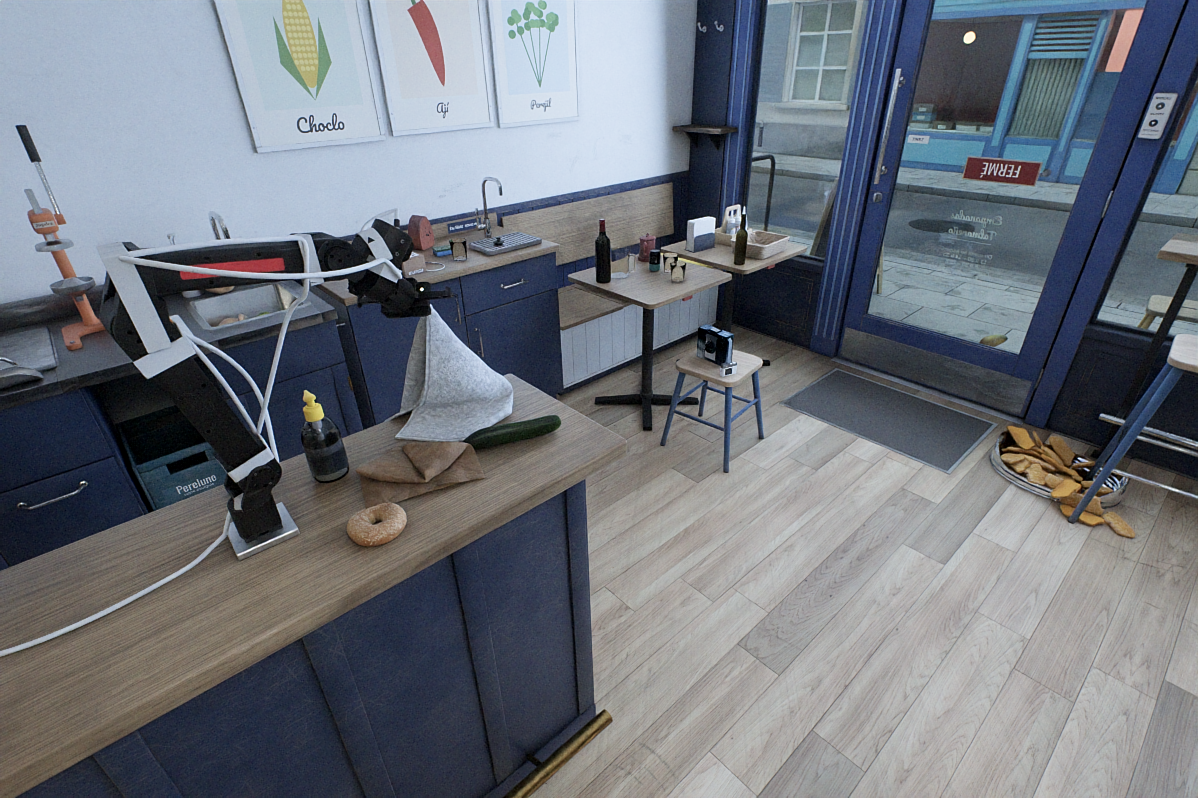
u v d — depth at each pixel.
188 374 0.770
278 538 0.915
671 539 2.398
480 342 2.745
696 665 1.898
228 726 0.911
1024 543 2.332
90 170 2.075
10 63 1.863
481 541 1.137
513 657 1.339
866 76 3.076
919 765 1.616
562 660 1.481
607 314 3.355
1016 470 2.634
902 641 1.958
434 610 1.119
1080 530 2.388
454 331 2.673
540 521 1.233
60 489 1.831
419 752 1.237
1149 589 2.120
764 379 3.565
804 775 1.601
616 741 1.693
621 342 3.565
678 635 1.999
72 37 1.933
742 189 3.902
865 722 1.724
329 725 1.046
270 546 0.911
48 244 1.826
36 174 1.990
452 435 1.167
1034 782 1.571
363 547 0.909
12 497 1.759
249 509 0.874
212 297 2.319
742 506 2.564
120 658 0.746
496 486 1.032
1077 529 2.393
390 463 1.054
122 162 2.124
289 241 0.828
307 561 0.886
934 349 3.317
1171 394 2.620
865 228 3.371
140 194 2.189
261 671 0.915
